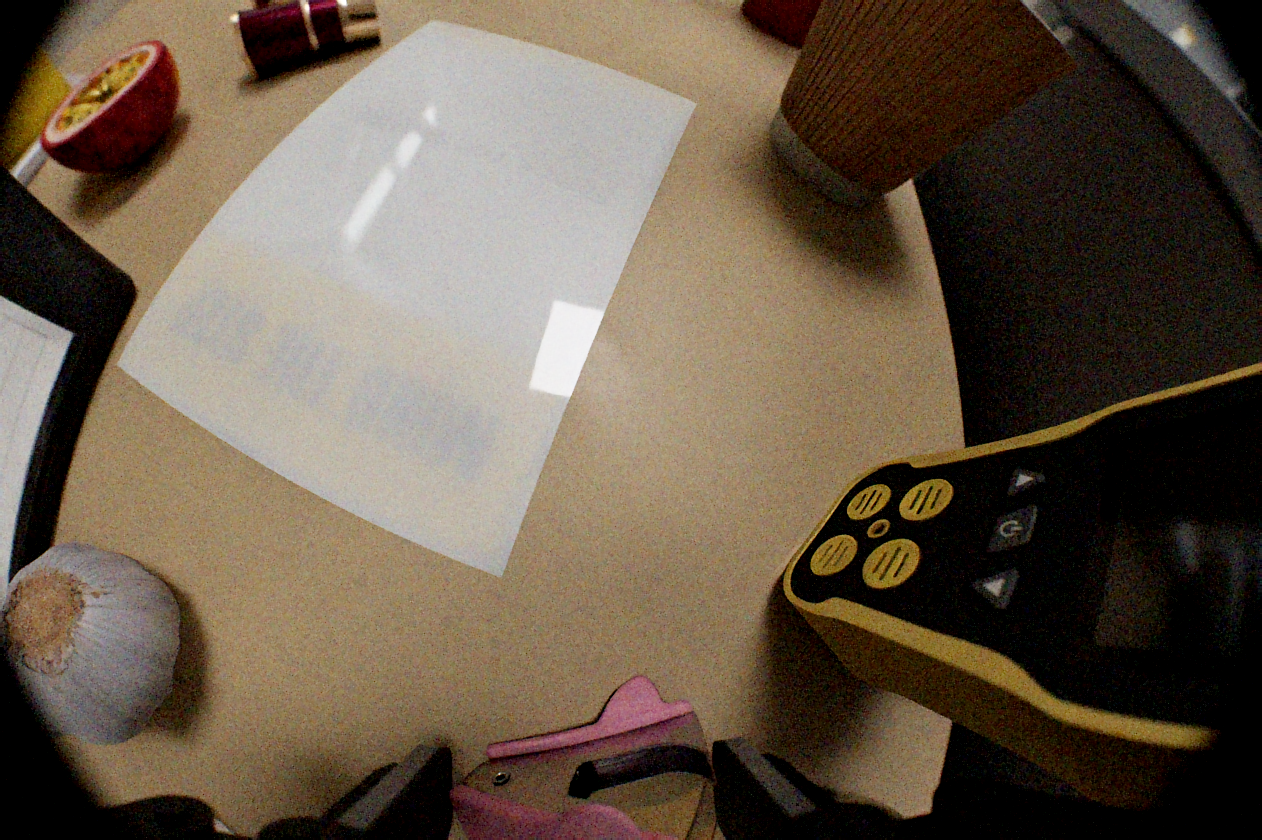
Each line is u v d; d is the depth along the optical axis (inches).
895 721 3.77
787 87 5.71
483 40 5.69
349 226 4.03
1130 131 3.46
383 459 3.42
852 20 3.78
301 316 3.58
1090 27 3.47
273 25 3.72
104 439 2.50
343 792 2.29
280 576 2.84
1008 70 2.93
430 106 4.89
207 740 1.99
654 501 4.01
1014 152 6.19
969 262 7.50
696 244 5.22
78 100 2.16
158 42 2.71
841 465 4.71
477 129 4.93
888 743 3.65
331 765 2.36
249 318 3.40
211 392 3.06
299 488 3.15
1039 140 5.51
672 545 3.91
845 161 5.50
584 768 2.80
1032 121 5.63
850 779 3.40
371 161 4.37
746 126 6.54
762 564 4.07
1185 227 2.75
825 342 5.27
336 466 3.27
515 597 3.40
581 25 6.59
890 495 3.75
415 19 5.66
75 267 2.01
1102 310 4.30
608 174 5.18
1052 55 2.50
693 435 4.34
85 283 2.19
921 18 3.04
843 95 4.60
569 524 3.74
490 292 4.22
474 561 3.36
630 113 5.76
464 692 2.98
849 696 3.77
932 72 3.50
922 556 2.67
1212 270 2.37
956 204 8.00
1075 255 4.85
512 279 4.33
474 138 4.86
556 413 3.99
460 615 3.22
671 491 4.09
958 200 7.94
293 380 3.37
